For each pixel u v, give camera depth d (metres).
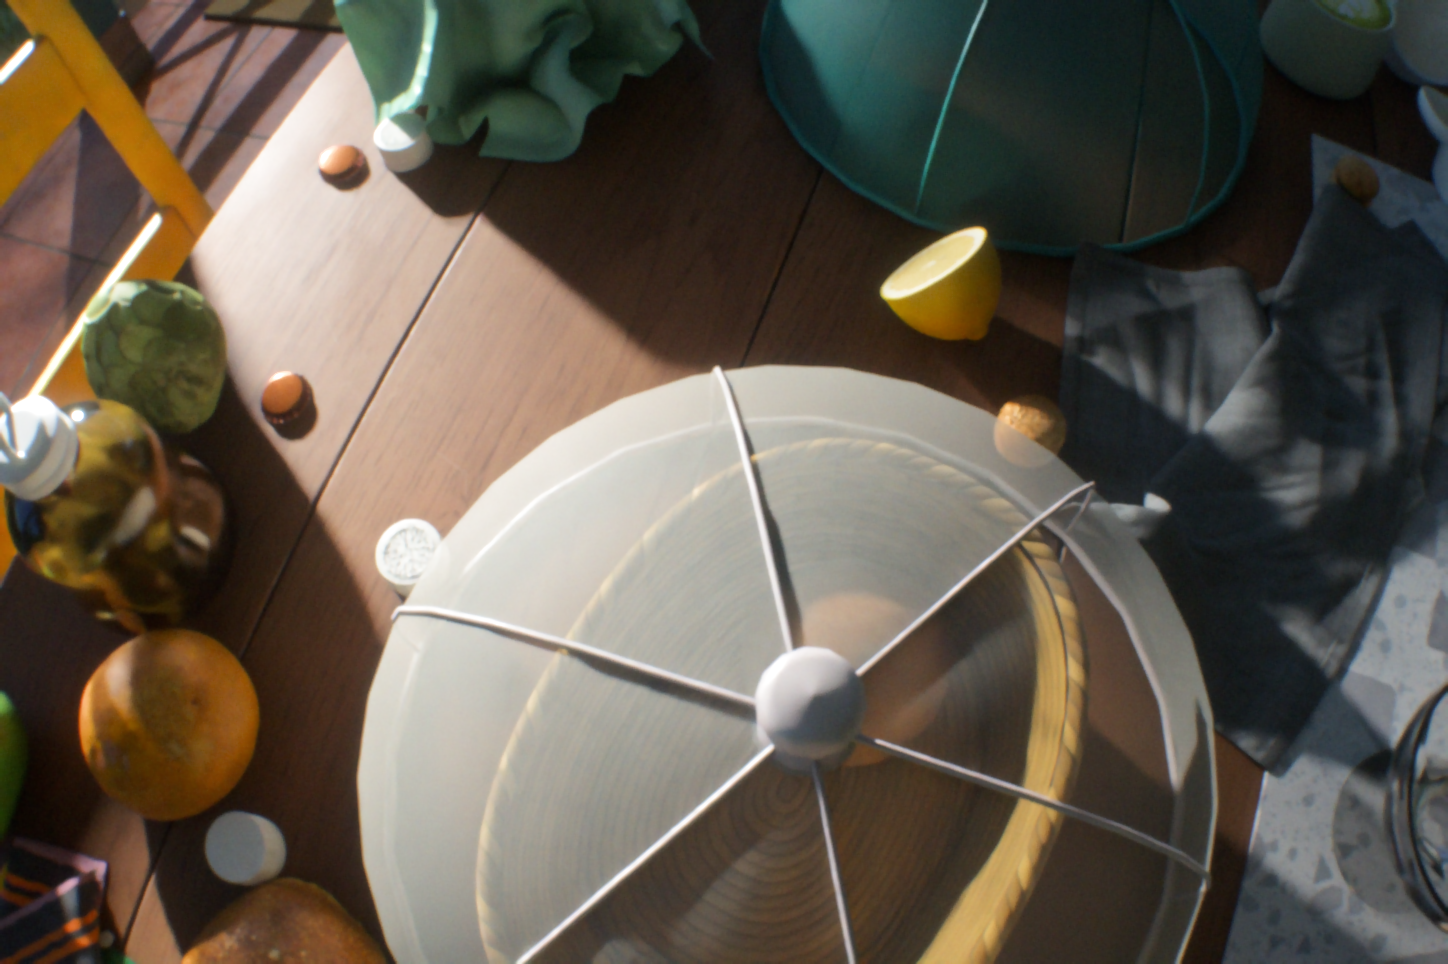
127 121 0.584
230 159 1.587
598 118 0.588
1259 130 0.587
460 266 0.543
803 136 0.570
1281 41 0.590
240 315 0.535
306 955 0.361
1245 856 0.405
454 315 0.529
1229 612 0.452
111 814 0.417
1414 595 0.451
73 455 0.359
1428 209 0.560
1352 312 0.519
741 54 0.610
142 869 0.406
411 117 0.568
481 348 0.520
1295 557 0.458
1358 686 0.433
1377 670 0.435
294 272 0.546
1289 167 0.574
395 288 0.538
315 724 0.438
